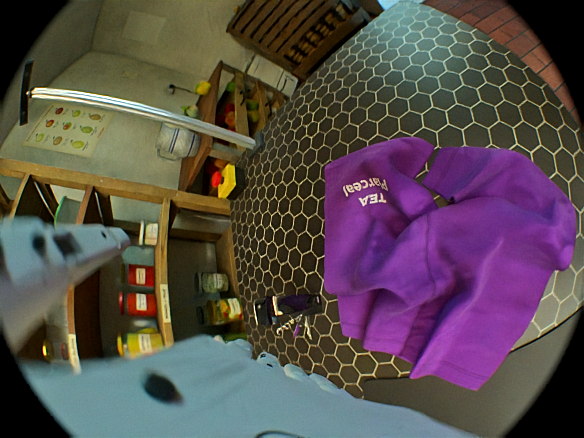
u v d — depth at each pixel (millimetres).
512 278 100
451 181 166
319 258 309
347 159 274
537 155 82
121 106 280
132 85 1019
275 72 1448
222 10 1014
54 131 511
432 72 181
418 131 205
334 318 267
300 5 886
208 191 1082
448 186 169
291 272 353
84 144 663
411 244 168
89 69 740
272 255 402
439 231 162
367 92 270
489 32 336
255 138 512
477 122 141
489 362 90
